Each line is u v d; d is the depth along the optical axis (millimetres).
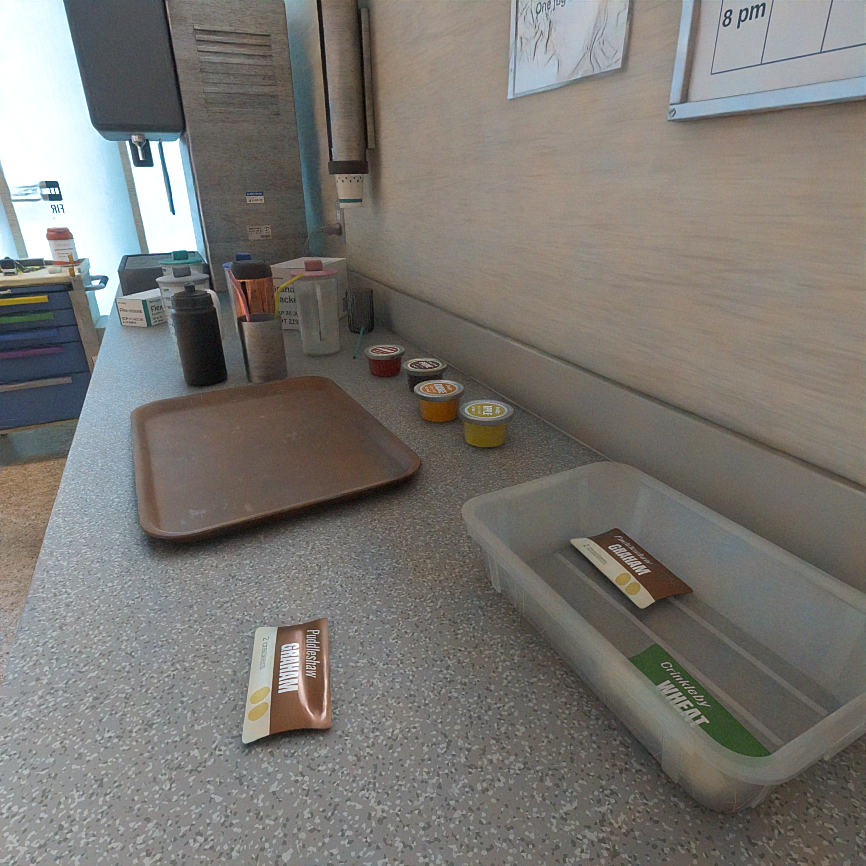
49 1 2668
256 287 1089
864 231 435
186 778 349
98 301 3196
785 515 522
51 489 2517
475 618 472
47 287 2564
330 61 1202
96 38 1398
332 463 729
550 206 773
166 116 1516
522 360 879
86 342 2671
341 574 528
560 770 350
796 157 471
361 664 429
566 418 803
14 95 2735
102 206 3044
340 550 562
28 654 443
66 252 2808
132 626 470
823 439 493
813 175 461
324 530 595
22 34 2670
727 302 554
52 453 2856
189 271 1117
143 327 1455
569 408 792
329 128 1299
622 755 358
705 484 600
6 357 2569
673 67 561
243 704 398
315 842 314
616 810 327
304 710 380
